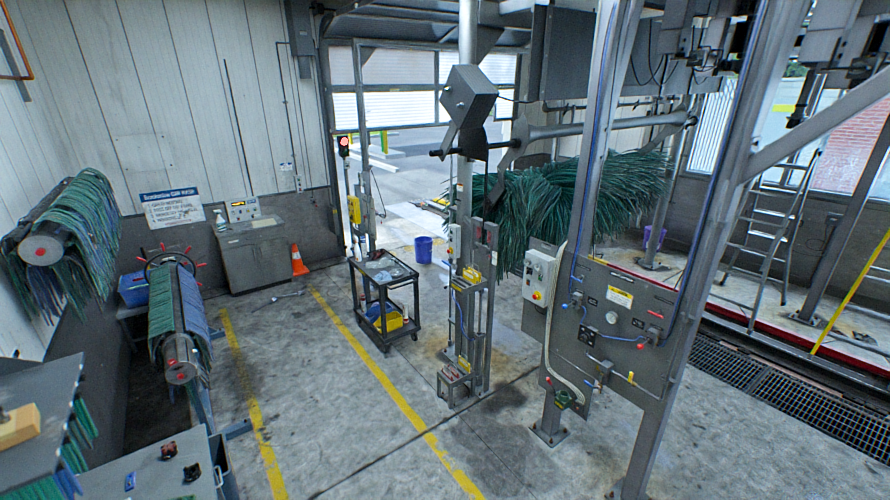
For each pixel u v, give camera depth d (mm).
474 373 3291
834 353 3725
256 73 4729
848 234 3932
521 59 6904
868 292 4646
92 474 1787
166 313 2775
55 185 3111
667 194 5320
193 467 1779
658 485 2621
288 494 2594
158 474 1783
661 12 5763
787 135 1439
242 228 4842
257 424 3137
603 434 3008
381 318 3719
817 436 2967
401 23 5017
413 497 2565
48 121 3416
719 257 1781
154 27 4062
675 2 2090
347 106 5452
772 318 4452
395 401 3348
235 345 4105
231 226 4917
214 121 4643
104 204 2733
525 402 3320
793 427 3047
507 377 3606
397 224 7638
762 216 5331
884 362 3736
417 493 2590
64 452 1426
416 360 3845
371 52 4365
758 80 1421
